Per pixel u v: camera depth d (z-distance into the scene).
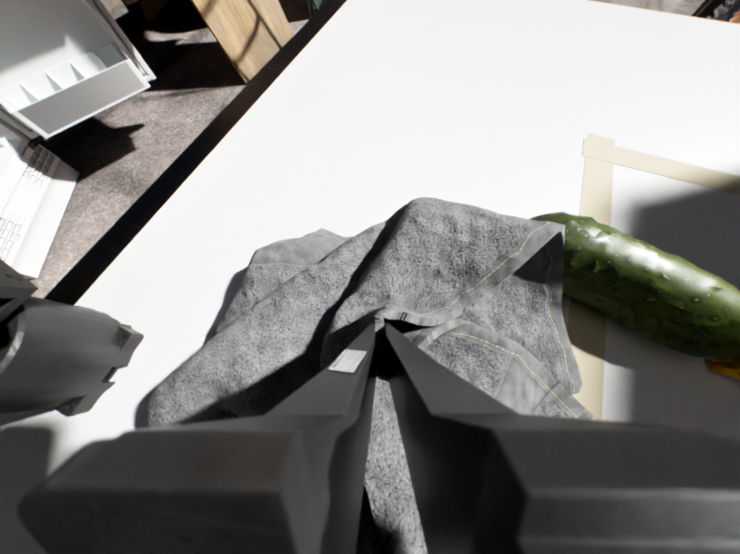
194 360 0.118
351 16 0.325
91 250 0.197
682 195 0.203
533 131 0.235
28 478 0.137
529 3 0.330
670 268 0.128
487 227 0.127
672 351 0.156
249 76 1.451
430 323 0.112
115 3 1.143
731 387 0.147
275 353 0.122
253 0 1.380
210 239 0.195
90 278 0.187
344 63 0.284
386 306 0.113
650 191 0.205
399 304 0.128
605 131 0.233
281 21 1.547
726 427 0.140
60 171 1.114
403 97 0.258
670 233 0.189
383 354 0.092
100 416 0.148
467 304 0.121
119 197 1.139
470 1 0.335
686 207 0.198
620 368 0.153
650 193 0.204
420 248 0.126
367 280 0.127
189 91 1.438
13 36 0.833
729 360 0.145
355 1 0.341
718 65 0.270
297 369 0.123
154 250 0.192
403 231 0.129
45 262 1.013
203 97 1.413
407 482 0.093
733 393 0.146
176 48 1.619
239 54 1.378
